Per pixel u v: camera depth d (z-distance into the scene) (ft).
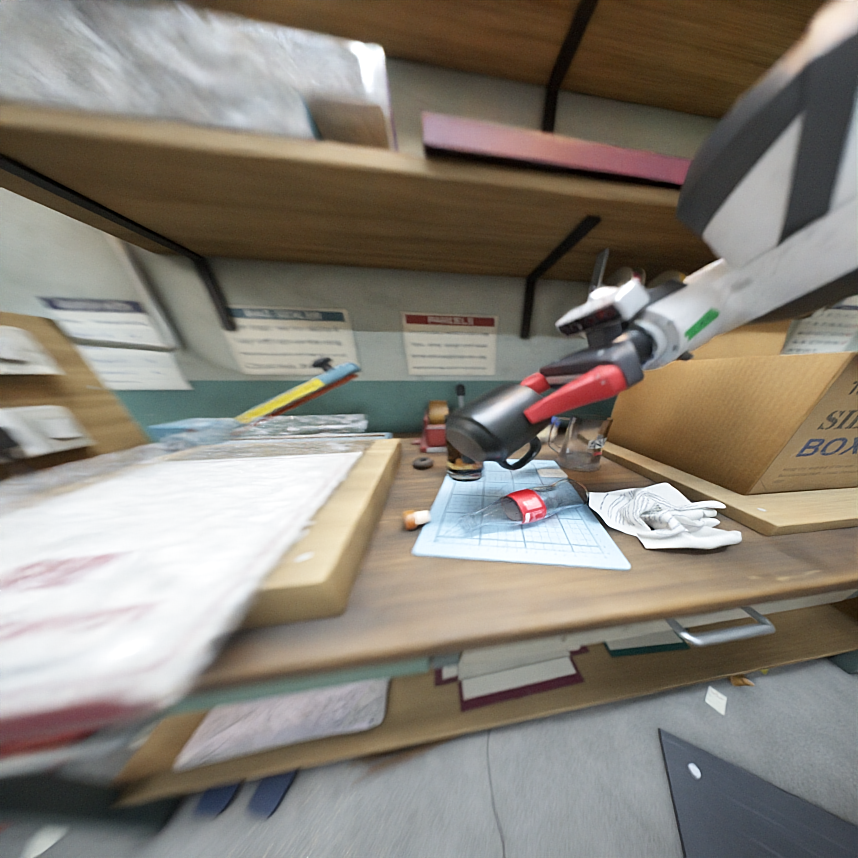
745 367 1.027
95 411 1.329
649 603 0.622
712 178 0.521
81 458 1.265
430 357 2.131
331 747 1.424
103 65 0.736
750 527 0.926
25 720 0.258
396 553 0.792
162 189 1.013
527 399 0.714
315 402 2.191
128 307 1.682
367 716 1.526
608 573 0.716
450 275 1.862
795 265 0.528
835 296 0.545
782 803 1.511
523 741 1.783
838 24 0.372
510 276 1.896
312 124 0.849
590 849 1.378
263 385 2.060
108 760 1.687
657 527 0.885
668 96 1.498
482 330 2.082
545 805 1.518
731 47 1.273
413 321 1.974
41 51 0.694
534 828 1.441
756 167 0.478
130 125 0.784
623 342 0.681
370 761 1.688
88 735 1.792
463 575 0.706
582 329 0.794
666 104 1.542
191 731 1.485
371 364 2.099
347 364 1.424
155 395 1.981
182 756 1.370
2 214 1.408
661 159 0.987
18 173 0.910
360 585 0.671
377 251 1.518
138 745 1.710
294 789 1.573
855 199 0.436
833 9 0.393
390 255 1.568
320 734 1.451
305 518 0.712
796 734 1.824
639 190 1.052
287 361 1.987
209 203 1.095
